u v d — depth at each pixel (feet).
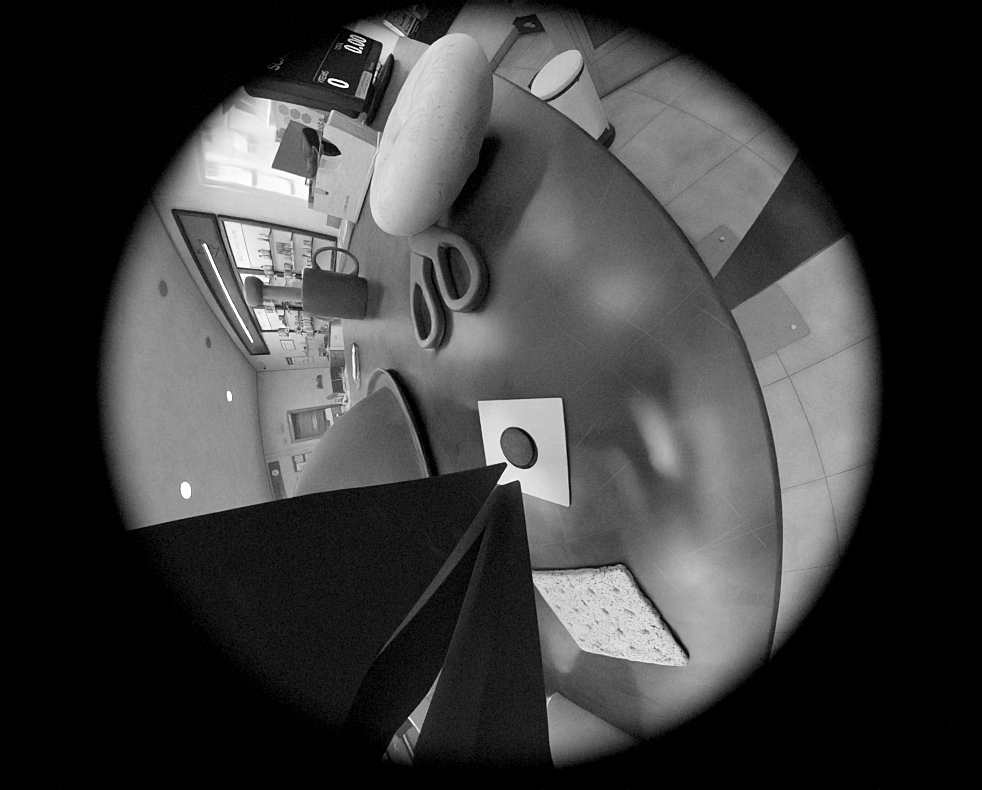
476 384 0.354
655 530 0.166
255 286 0.759
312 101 0.616
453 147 0.189
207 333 6.036
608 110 1.870
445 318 0.403
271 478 11.907
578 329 0.214
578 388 0.223
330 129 0.526
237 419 8.764
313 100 0.613
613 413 0.197
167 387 3.462
